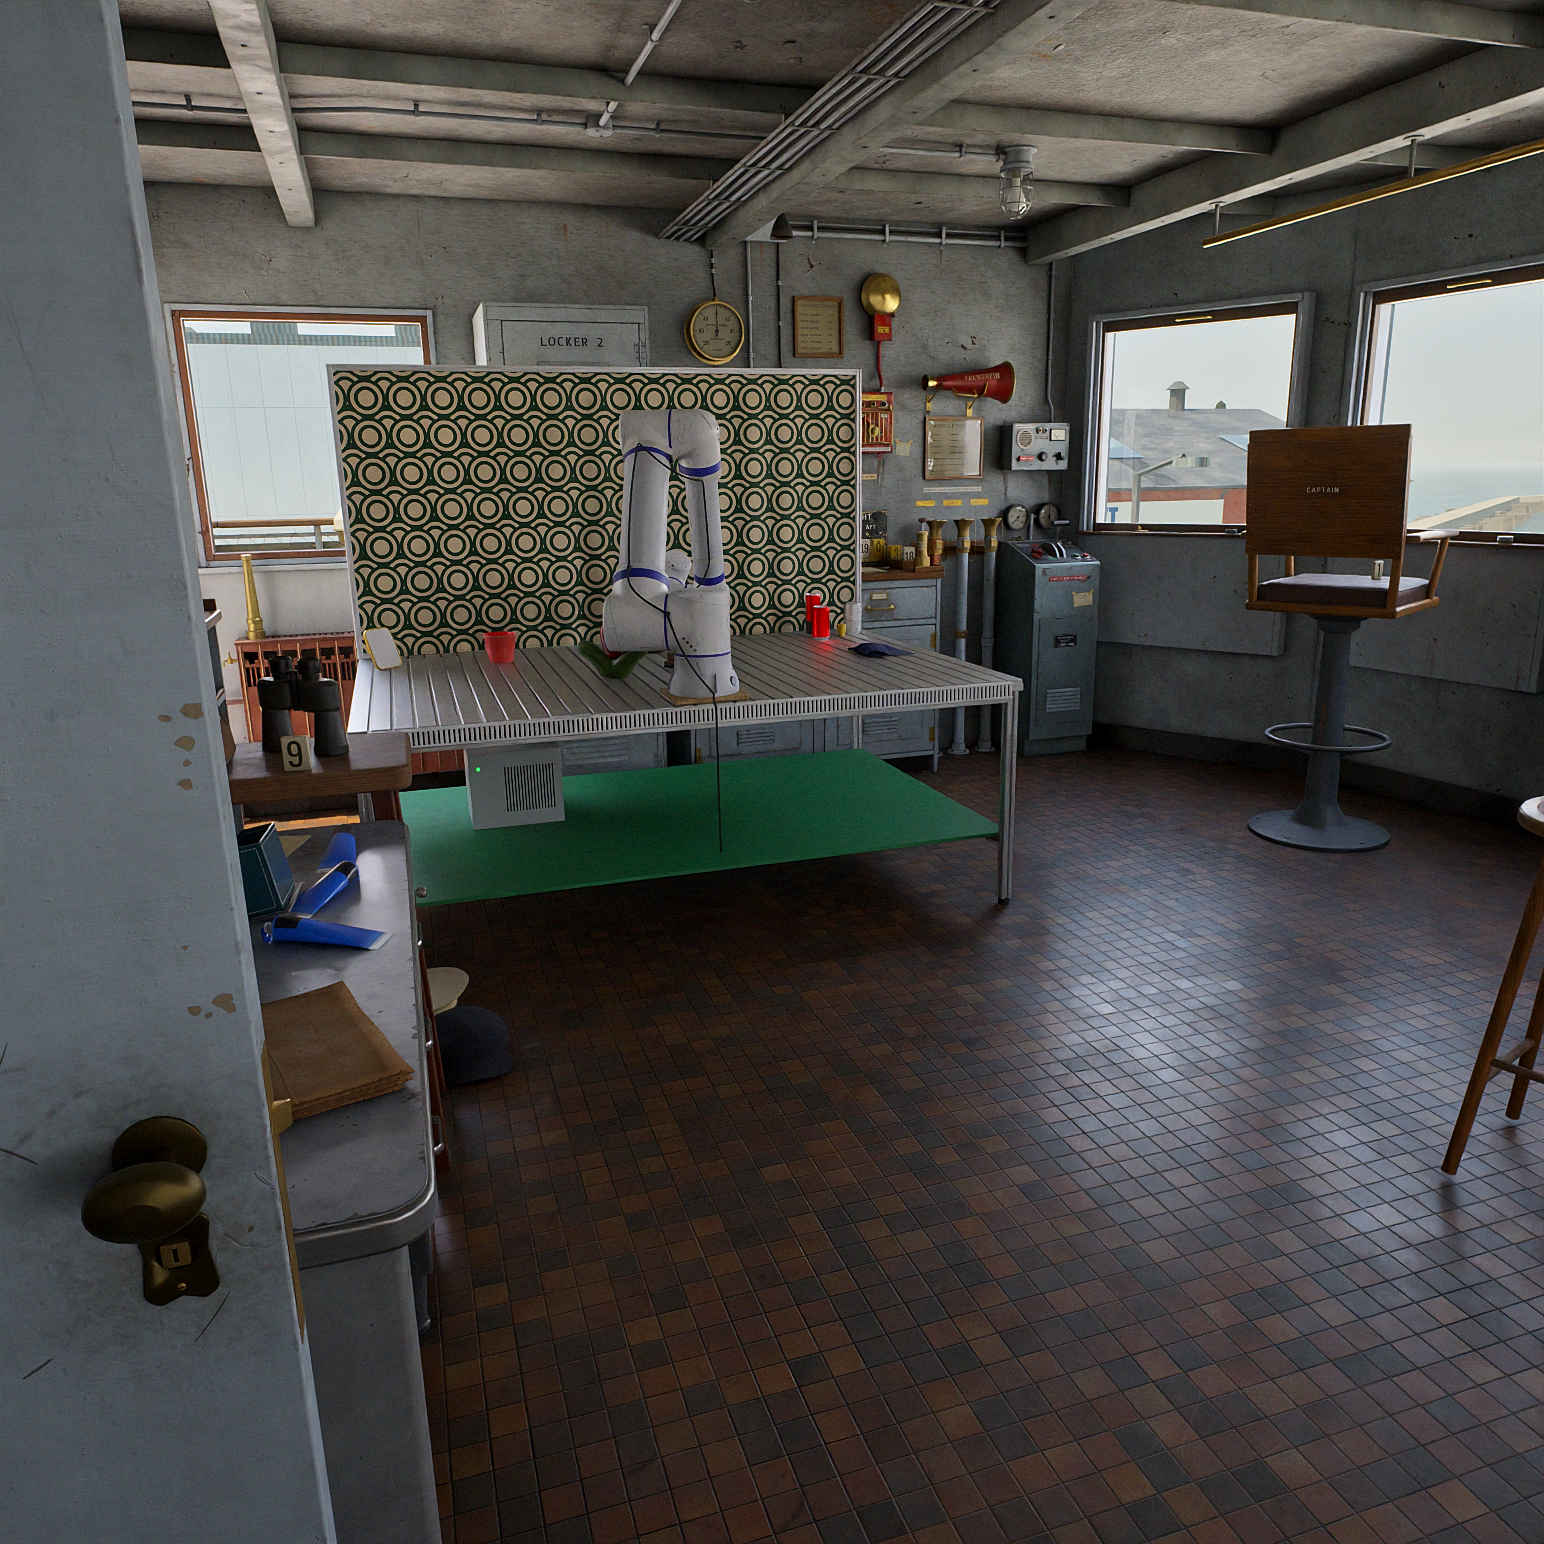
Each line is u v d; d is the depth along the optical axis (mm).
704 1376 1741
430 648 4146
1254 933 3354
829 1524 1492
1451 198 4190
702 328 4799
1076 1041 2740
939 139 3782
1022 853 4092
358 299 4415
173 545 630
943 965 3175
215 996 693
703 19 2753
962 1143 2332
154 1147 698
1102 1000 2949
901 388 5182
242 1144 719
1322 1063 2619
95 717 638
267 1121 722
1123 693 5564
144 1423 741
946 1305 1880
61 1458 729
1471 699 4362
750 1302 1895
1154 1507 1508
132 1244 712
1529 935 2046
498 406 4022
